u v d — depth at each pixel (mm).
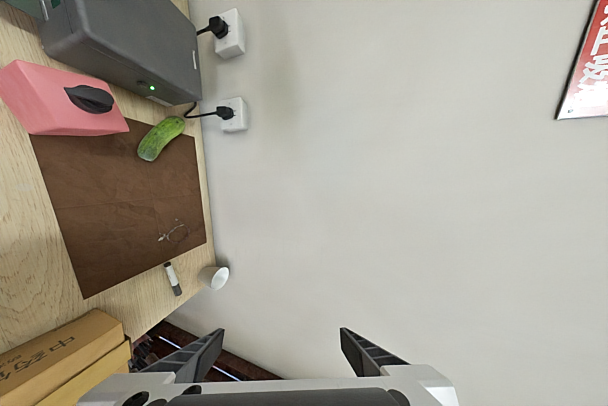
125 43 238
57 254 271
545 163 281
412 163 348
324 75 372
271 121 440
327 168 413
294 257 504
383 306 436
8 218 229
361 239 420
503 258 327
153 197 404
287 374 626
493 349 366
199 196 536
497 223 319
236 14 381
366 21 326
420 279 390
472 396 403
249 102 451
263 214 512
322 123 395
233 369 670
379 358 76
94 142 301
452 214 342
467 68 291
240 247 576
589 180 268
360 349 84
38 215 252
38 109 198
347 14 335
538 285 317
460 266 356
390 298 425
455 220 342
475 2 272
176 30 306
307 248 481
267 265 549
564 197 281
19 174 234
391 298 424
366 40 333
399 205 373
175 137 445
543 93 266
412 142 341
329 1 341
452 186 332
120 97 332
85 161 293
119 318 358
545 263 307
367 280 437
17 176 233
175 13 302
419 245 376
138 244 381
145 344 545
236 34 389
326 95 379
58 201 268
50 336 257
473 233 336
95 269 315
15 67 175
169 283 461
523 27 260
